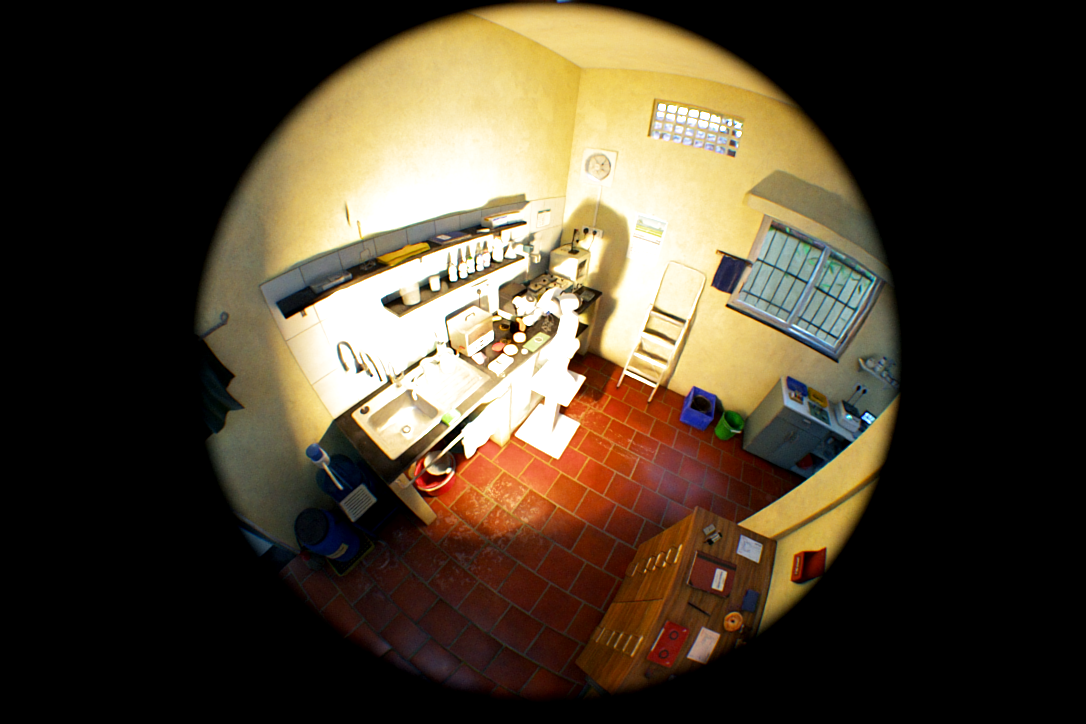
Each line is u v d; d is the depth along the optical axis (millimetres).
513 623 1263
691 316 2473
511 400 2060
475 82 1116
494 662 1037
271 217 701
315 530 1111
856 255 1081
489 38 964
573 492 2046
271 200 668
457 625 1202
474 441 1645
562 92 1695
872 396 1601
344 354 1288
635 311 2793
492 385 1715
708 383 2719
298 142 635
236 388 783
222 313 647
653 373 3066
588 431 2523
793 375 2105
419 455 1295
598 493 2054
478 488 1994
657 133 5454
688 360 2728
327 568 1264
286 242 807
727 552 935
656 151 1851
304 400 1149
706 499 2015
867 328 1455
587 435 2485
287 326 948
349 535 1338
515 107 1449
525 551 1660
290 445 1123
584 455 2320
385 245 1245
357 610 1107
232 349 731
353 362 1360
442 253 1605
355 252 1118
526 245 2168
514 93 1370
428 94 967
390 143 981
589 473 2187
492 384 1721
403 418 1632
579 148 2163
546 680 963
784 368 2136
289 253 840
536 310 1821
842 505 648
